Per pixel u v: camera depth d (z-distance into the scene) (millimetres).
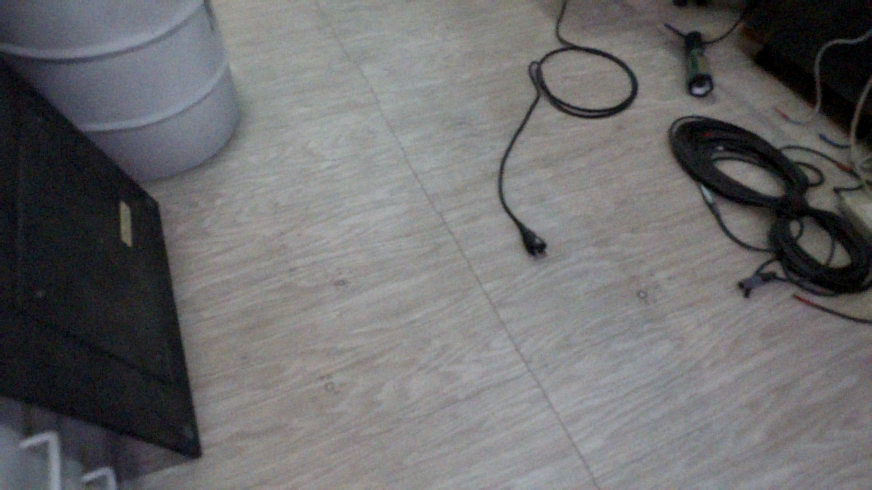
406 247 1103
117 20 919
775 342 994
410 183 1210
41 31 893
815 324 1020
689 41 1529
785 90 1457
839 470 860
